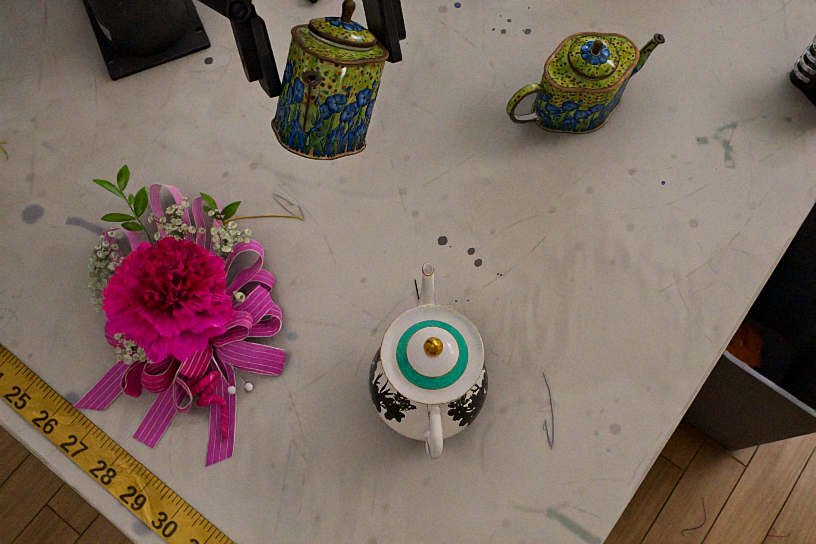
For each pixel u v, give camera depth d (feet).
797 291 4.445
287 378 1.702
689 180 1.893
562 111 1.859
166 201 1.853
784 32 2.060
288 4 2.069
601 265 1.809
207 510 1.600
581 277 1.797
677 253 1.822
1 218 1.832
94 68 1.988
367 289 1.780
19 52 2.004
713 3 2.091
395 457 1.644
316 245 1.817
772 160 1.917
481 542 1.584
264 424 1.665
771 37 2.053
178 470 1.628
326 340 1.735
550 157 1.911
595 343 1.741
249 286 1.778
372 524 1.594
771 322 4.797
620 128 1.943
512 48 2.027
